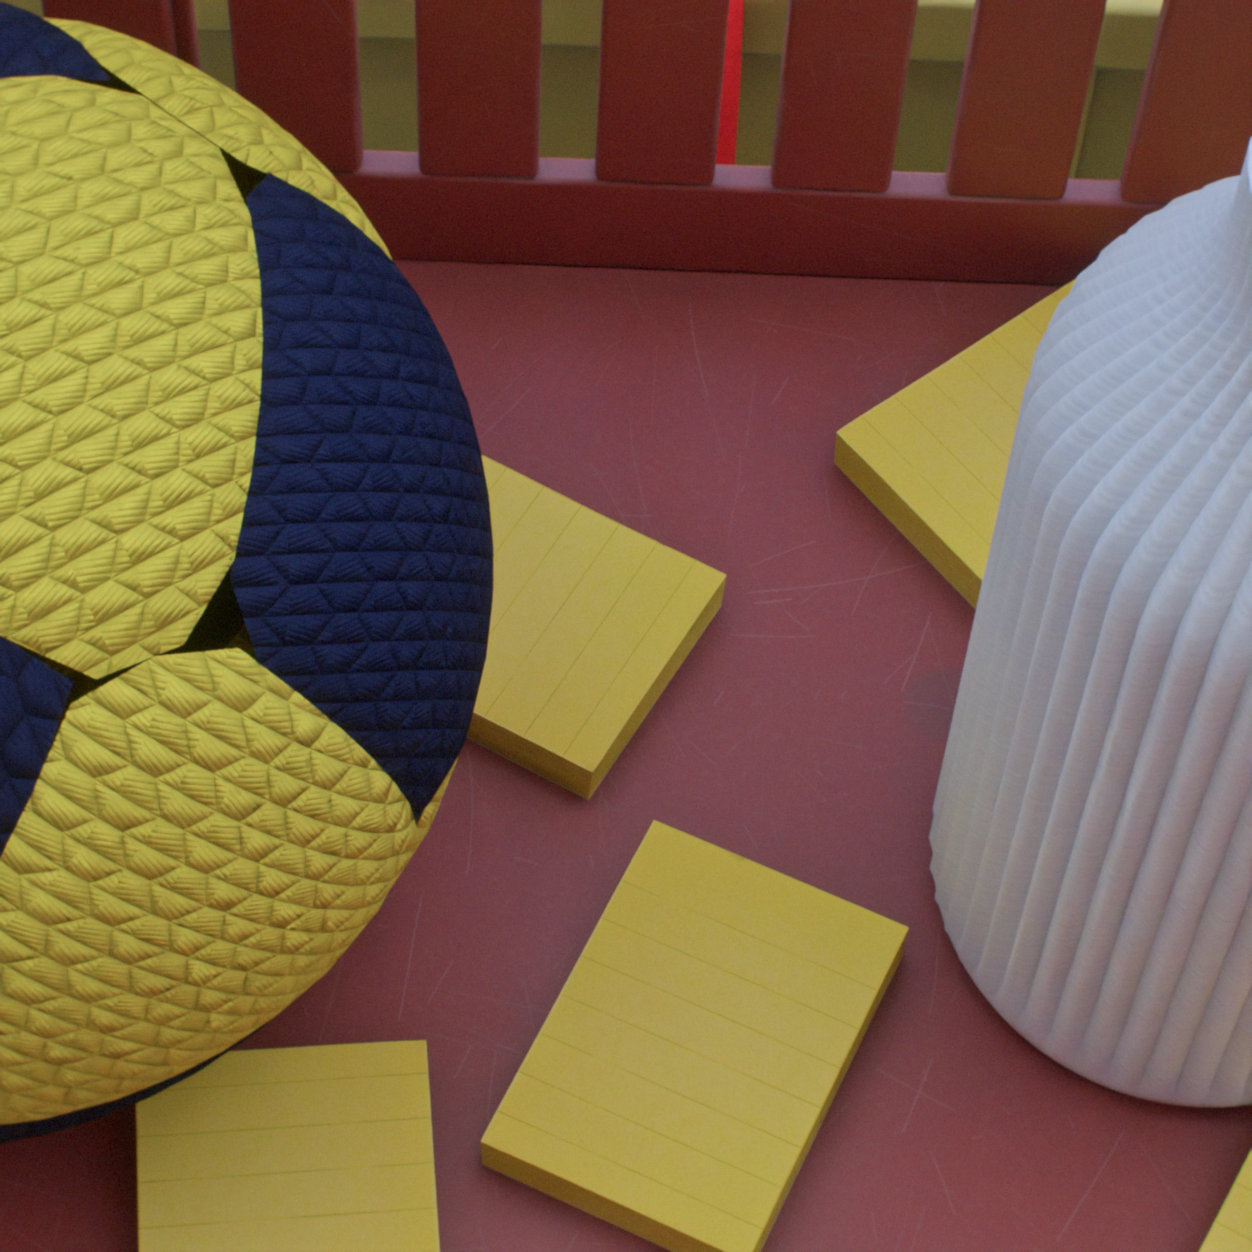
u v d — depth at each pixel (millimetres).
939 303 528
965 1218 450
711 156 506
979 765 435
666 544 503
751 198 514
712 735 487
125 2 481
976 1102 459
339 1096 447
